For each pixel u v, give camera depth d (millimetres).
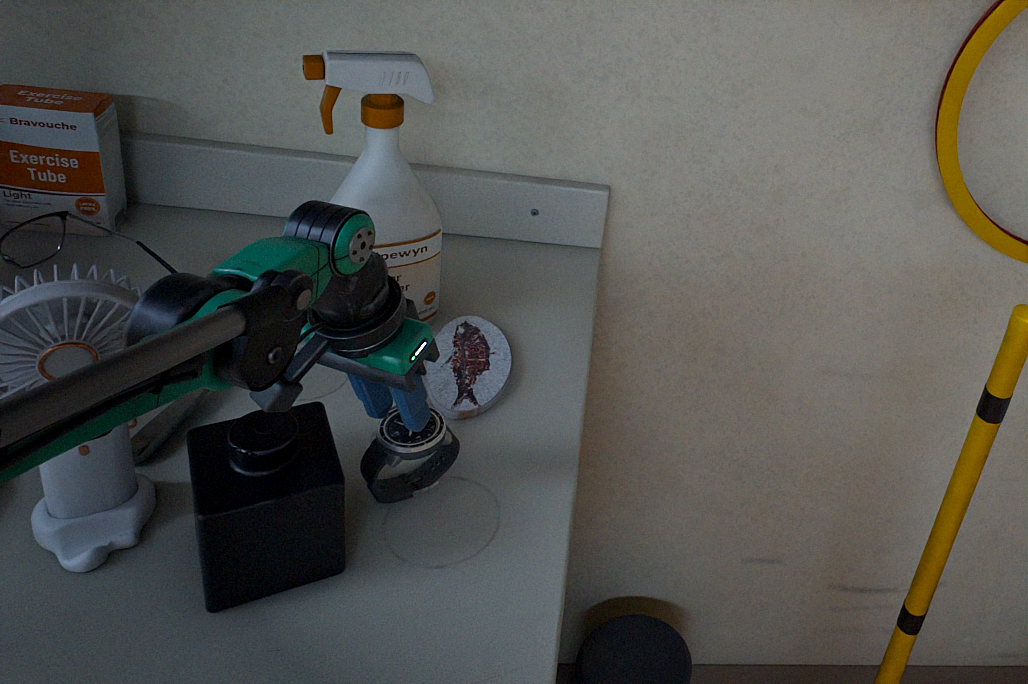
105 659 607
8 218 916
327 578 685
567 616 1410
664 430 1265
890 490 1378
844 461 1337
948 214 1164
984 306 1240
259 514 625
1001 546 1469
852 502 1378
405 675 638
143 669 607
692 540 1370
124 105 964
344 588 682
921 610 1018
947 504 955
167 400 470
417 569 706
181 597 652
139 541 680
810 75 1052
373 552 710
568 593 1387
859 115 1083
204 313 492
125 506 681
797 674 1543
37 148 888
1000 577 1504
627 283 1148
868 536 1417
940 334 1252
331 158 1007
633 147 1063
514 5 970
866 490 1371
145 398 456
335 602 671
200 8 929
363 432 803
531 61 1000
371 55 796
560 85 1017
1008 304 1244
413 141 1025
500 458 810
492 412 852
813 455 1324
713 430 1277
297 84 978
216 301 499
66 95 898
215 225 991
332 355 660
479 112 1019
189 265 932
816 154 1099
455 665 651
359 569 696
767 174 1103
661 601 1423
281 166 996
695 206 1110
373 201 838
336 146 1015
